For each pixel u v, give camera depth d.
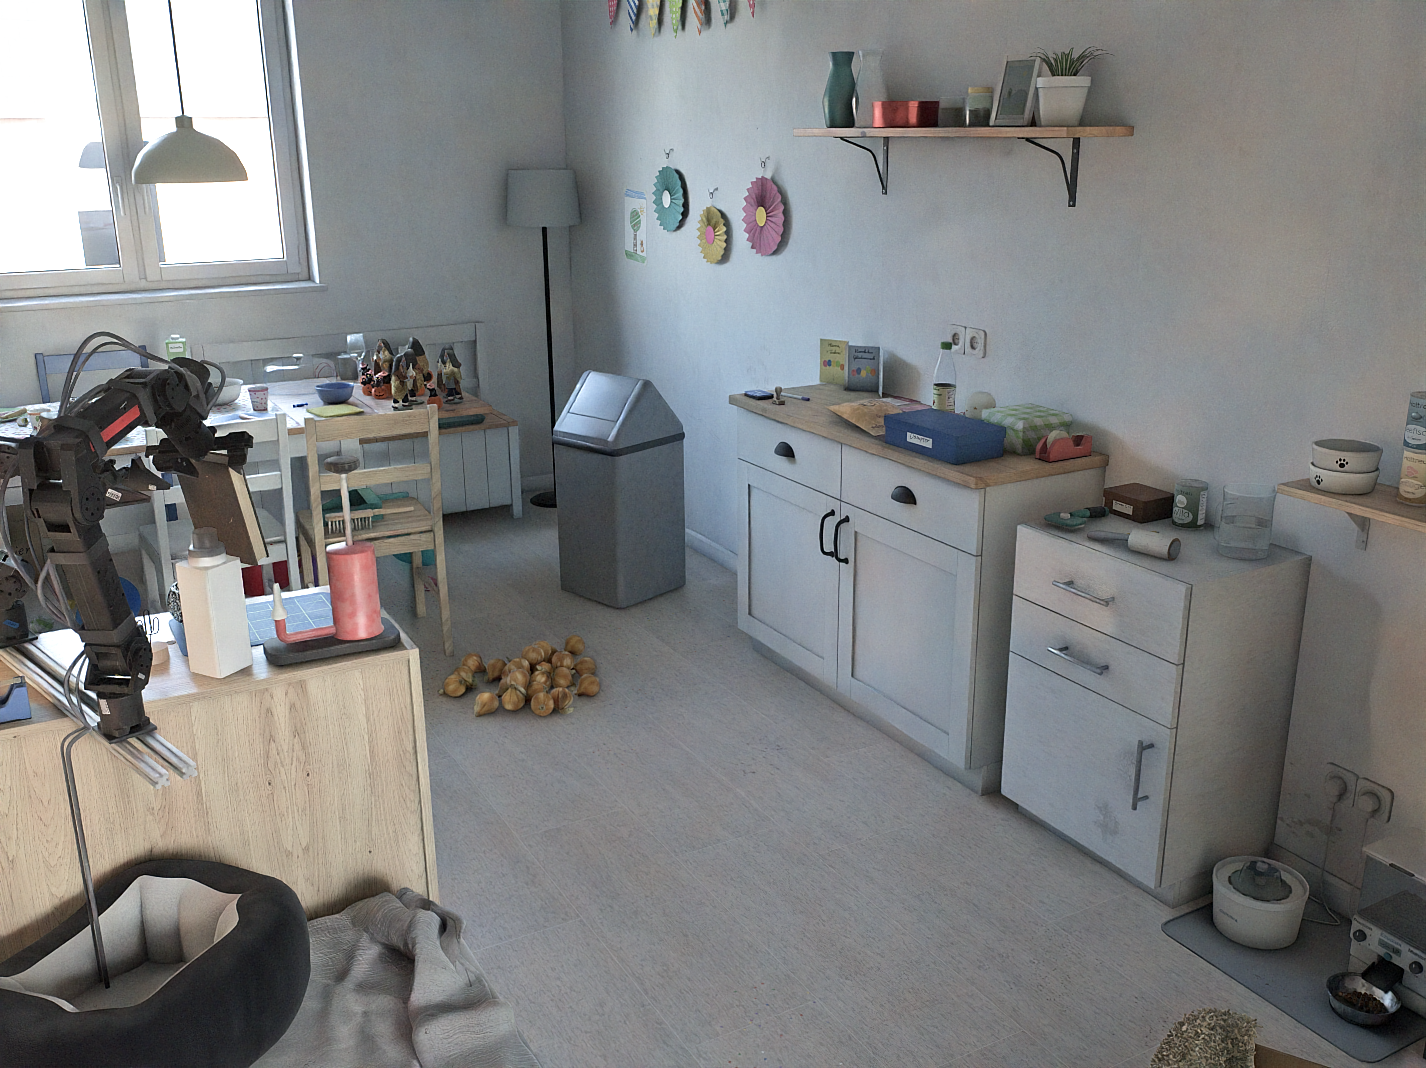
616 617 4.821
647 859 3.227
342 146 5.659
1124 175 3.225
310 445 4.076
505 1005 1.974
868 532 3.683
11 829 2.046
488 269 6.116
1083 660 3.039
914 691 3.618
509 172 5.822
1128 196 3.224
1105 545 3.003
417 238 5.918
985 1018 2.642
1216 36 2.933
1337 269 2.759
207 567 2.129
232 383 4.953
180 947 2.058
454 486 5.870
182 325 5.528
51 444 1.755
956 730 3.463
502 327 6.222
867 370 4.227
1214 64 2.949
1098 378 3.404
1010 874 3.148
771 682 4.245
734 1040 2.586
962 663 3.397
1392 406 2.697
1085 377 3.444
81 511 1.758
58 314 5.290
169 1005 1.752
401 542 4.337
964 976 2.773
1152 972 2.780
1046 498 3.349
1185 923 2.944
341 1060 1.908
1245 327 2.983
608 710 4.053
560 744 3.833
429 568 5.377
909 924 2.955
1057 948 2.864
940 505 3.377
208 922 1.993
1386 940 2.649
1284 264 2.869
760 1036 2.596
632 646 4.550
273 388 5.185
